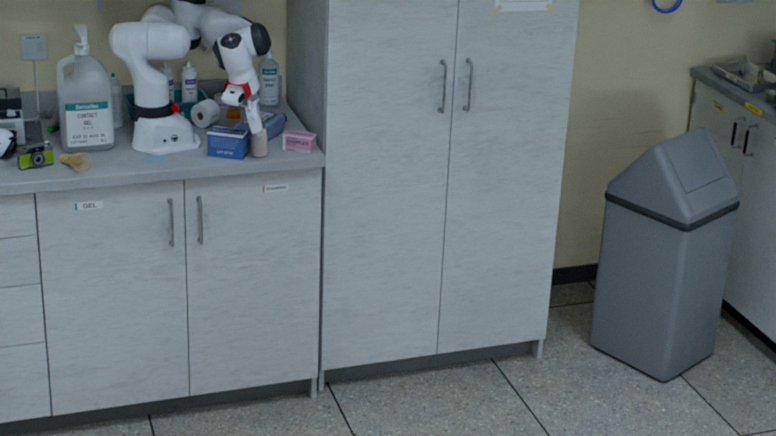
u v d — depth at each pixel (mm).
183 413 4199
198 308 4008
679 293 4348
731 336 4842
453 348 4453
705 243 4365
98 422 4129
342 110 3948
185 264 3933
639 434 4197
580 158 4986
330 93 3912
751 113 4638
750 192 4688
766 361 4677
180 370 4075
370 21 3862
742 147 4713
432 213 4206
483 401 4344
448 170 4163
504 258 4374
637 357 4546
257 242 3986
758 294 4696
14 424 4031
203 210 3881
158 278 3920
